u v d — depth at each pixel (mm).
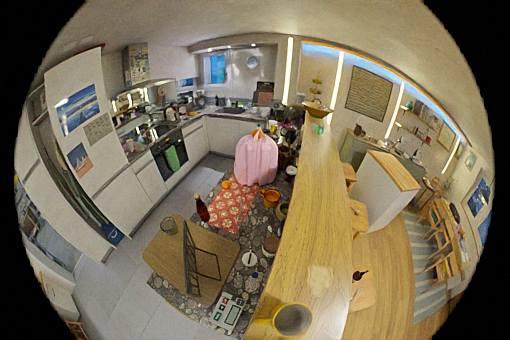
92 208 765
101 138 746
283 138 1510
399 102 1276
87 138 589
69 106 291
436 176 1234
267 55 1777
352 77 1476
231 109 2505
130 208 1244
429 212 1071
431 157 1293
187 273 319
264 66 1922
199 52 1939
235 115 2096
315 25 793
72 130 402
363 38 648
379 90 1374
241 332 307
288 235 402
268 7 589
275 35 1332
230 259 548
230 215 755
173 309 792
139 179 1338
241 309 364
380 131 1769
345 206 485
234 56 1931
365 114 1730
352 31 620
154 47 1160
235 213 767
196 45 1689
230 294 428
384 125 1669
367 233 1495
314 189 556
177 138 1818
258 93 2231
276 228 704
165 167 1902
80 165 561
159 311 723
